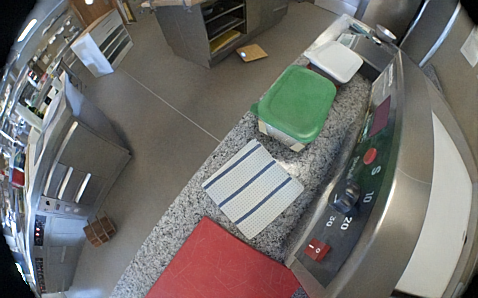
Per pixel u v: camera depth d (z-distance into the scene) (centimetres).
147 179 123.4
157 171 125.9
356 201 11.0
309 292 7.7
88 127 71.0
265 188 33.0
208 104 147.7
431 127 9.3
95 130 78.7
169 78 162.8
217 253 27.3
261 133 37.8
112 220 108.6
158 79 163.6
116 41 172.8
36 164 34.7
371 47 42.2
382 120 13.7
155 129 139.9
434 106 13.3
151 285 24.7
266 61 168.0
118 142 109.8
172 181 123.1
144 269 26.2
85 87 175.4
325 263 9.0
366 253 6.4
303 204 32.1
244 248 27.7
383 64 38.7
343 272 6.7
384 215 7.1
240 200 32.1
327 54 36.6
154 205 115.9
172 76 163.7
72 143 62.1
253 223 29.8
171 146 133.6
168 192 119.9
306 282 9.0
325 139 37.1
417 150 8.5
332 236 11.0
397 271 5.5
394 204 7.3
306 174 34.3
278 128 28.9
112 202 114.8
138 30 229.2
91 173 87.4
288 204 31.4
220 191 32.7
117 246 99.9
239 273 25.8
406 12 68.5
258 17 153.8
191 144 134.0
